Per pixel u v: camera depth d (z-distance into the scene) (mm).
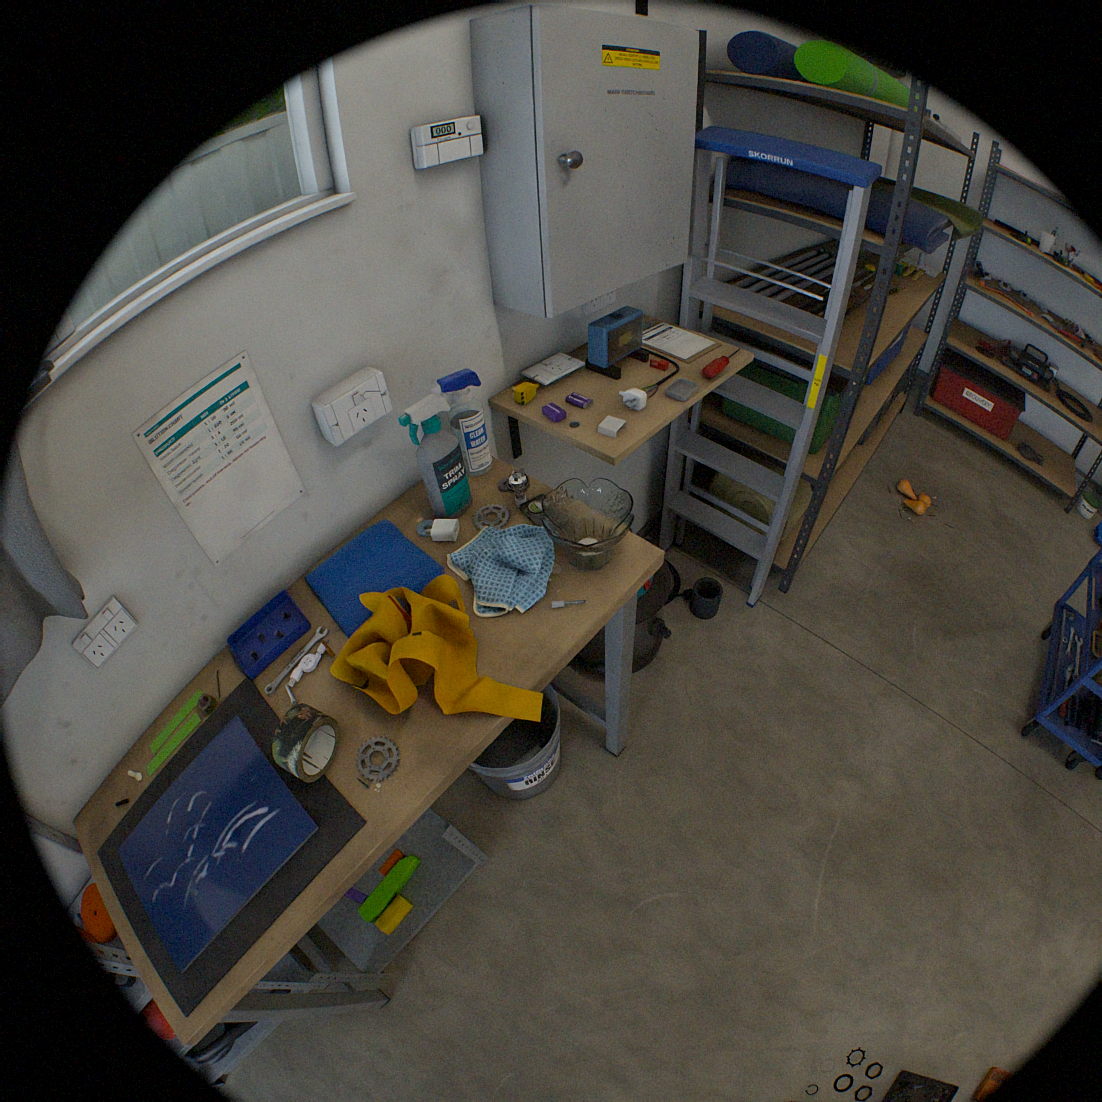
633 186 813
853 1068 1043
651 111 699
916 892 1360
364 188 582
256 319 589
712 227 1134
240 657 823
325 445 832
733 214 1376
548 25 432
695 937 1341
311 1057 1039
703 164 967
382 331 792
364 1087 1007
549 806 1576
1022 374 2239
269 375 665
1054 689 1528
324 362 736
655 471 1953
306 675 810
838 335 1128
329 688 798
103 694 623
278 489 793
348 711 776
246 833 638
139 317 427
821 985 1224
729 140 866
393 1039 1122
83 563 518
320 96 432
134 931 511
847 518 2264
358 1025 1134
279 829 648
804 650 1882
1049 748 1594
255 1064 976
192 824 633
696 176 985
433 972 1264
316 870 627
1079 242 1603
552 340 1148
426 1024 1164
